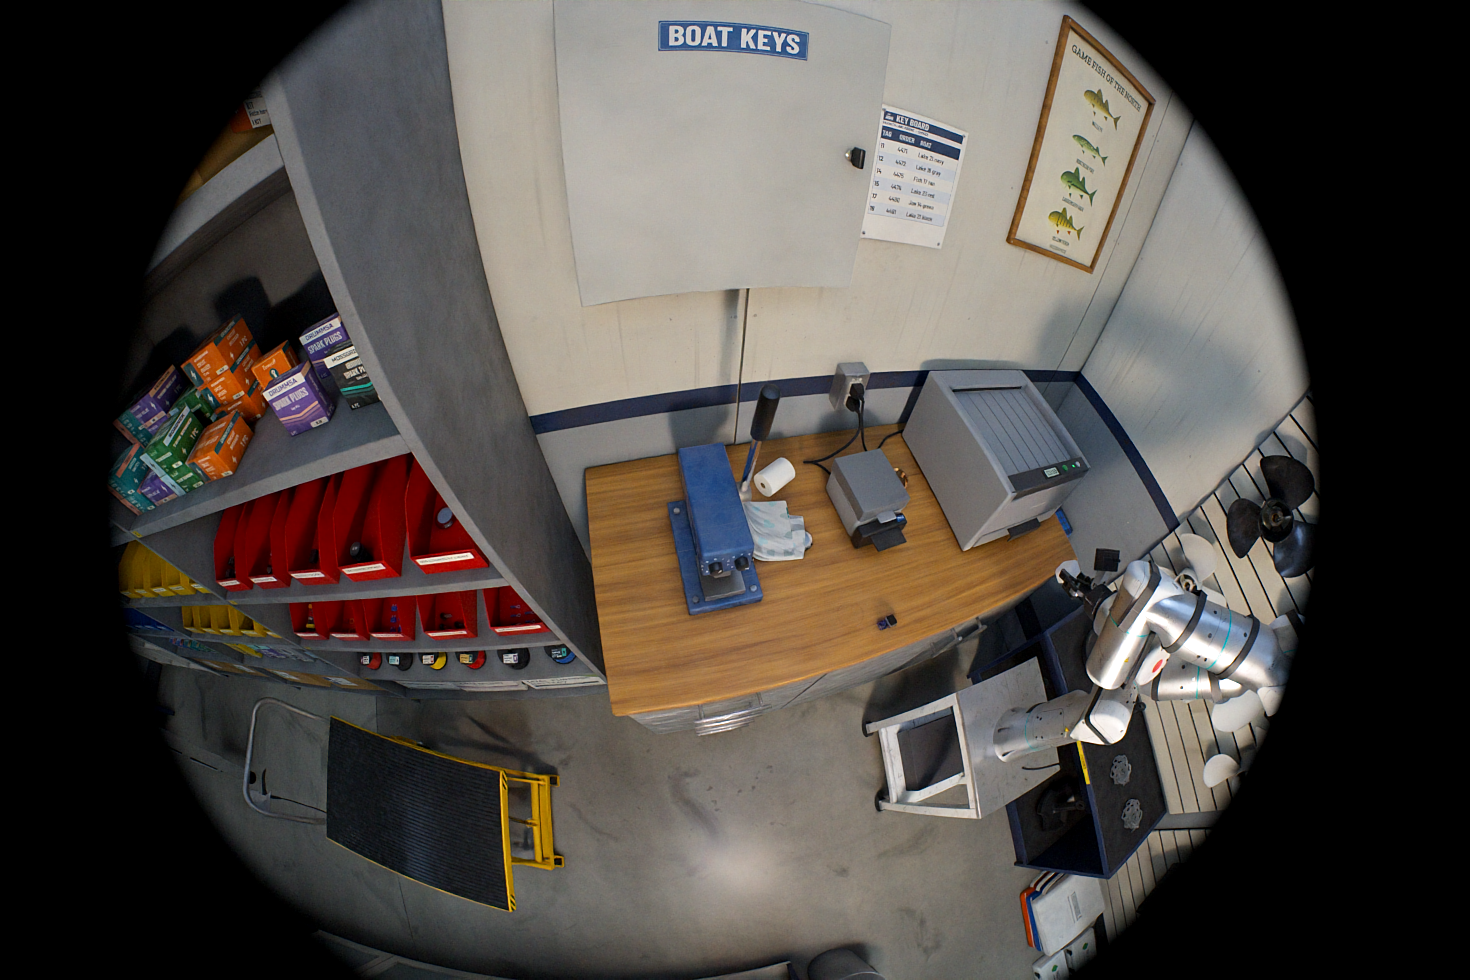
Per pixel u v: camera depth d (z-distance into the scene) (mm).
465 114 362
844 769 1376
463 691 1386
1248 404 436
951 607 868
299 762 1022
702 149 456
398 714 1356
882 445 1148
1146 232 630
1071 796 975
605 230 532
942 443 975
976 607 864
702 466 825
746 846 1186
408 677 1088
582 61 304
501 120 396
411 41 177
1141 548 951
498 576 639
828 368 987
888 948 800
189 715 837
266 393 298
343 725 789
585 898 990
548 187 522
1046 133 454
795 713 1531
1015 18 250
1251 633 193
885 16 310
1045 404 942
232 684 1112
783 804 1297
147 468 247
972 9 261
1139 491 957
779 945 874
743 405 1031
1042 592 1548
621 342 815
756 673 794
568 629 931
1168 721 665
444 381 451
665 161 462
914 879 1013
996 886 892
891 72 407
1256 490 429
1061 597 1415
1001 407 953
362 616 835
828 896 1016
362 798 661
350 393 369
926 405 1014
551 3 252
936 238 709
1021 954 598
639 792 1318
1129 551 1015
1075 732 507
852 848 1152
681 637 835
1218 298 454
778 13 277
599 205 497
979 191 612
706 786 1347
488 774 815
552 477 1082
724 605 853
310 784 973
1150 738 736
